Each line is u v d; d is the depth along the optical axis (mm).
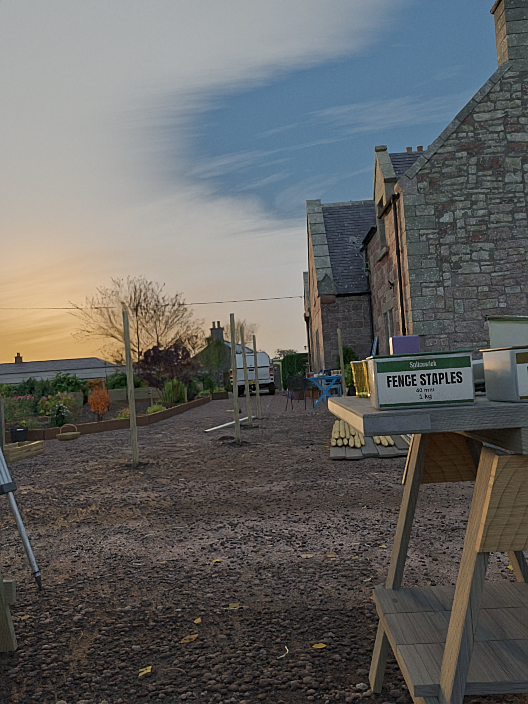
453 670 977
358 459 5260
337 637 1782
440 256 13118
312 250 19908
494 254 13073
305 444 6600
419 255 13128
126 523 3419
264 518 3297
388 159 15612
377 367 982
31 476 5543
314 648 1711
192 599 2153
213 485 4449
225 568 2475
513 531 957
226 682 1557
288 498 3787
